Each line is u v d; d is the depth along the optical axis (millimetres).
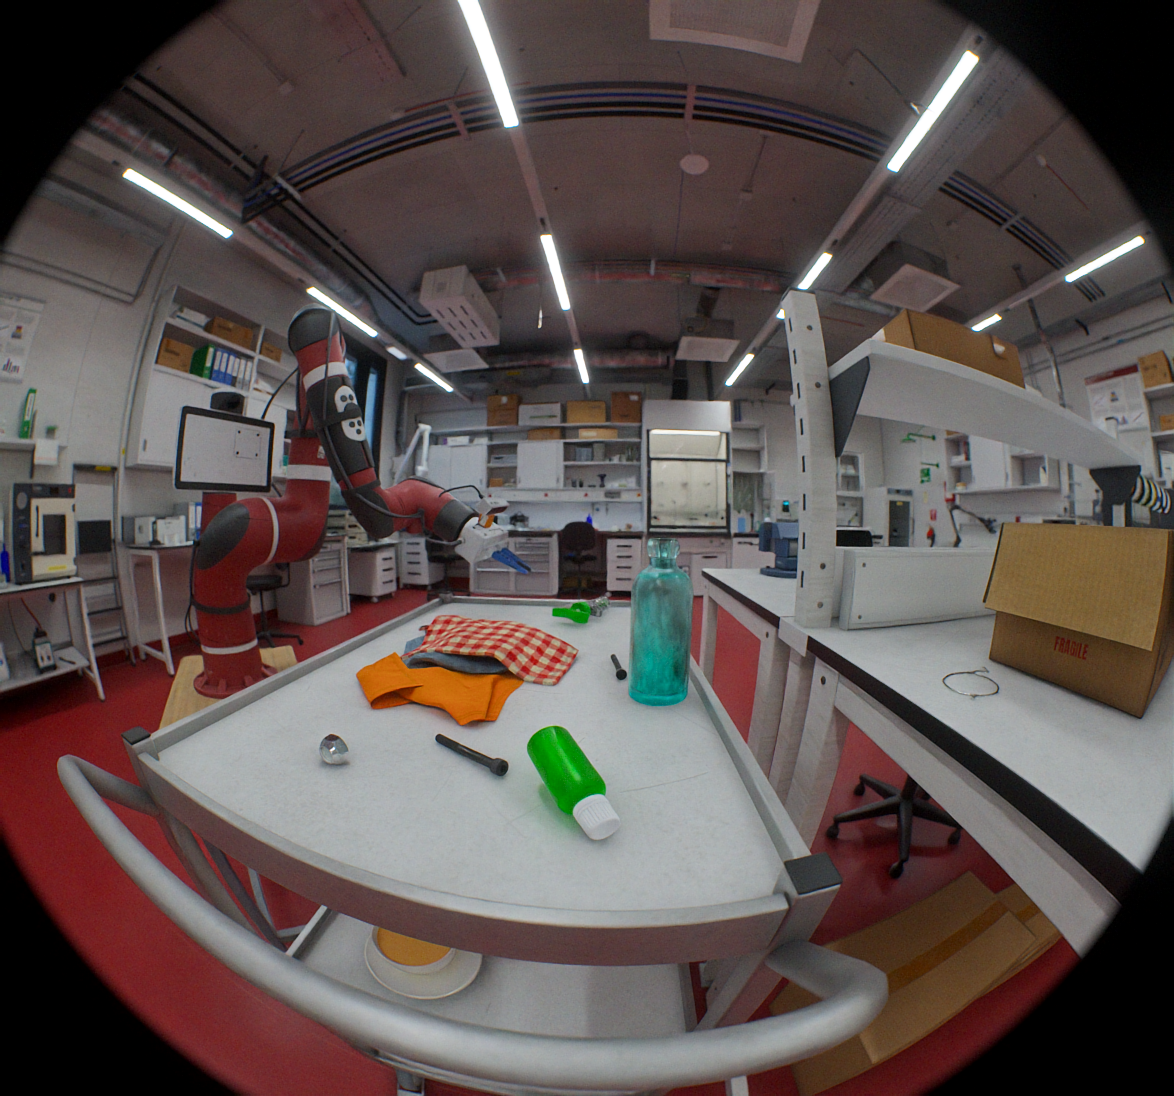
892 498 5028
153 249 1310
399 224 2740
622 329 5364
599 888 157
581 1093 176
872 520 5441
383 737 298
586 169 2275
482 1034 50
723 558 5409
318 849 153
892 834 855
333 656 465
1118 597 96
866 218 1737
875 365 372
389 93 1223
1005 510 3013
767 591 745
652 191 2509
